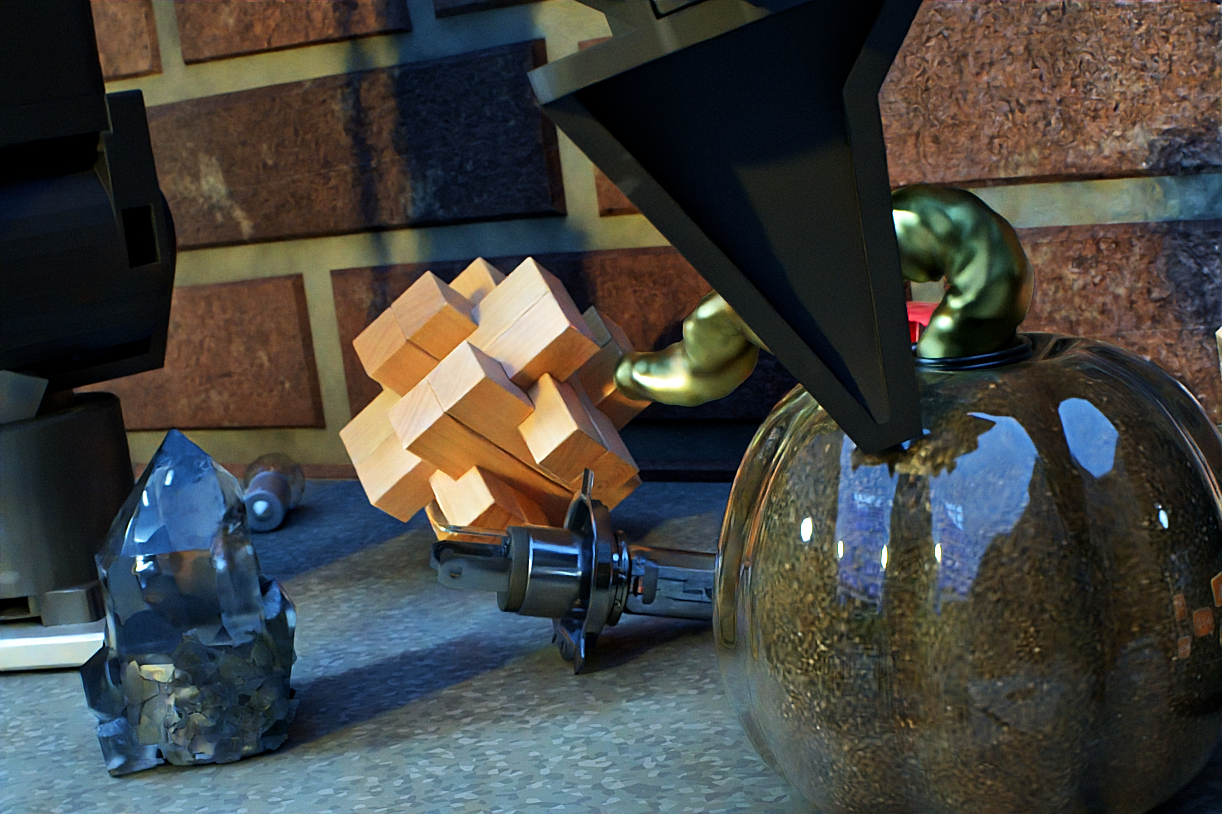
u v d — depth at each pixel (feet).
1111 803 1.059
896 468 1.029
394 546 2.090
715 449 2.224
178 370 2.669
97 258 1.683
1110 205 1.870
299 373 2.541
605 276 2.225
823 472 1.049
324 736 1.478
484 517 1.814
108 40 2.562
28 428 1.737
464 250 2.342
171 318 2.646
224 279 2.584
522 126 2.220
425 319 1.820
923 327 1.607
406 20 2.279
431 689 1.561
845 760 1.063
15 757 1.527
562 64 0.870
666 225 0.946
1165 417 1.037
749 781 1.268
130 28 2.532
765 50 0.939
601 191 2.189
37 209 1.649
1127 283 1.873
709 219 0.979
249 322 2.564
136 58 2.542
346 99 2.356
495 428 1.806
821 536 1.041
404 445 1.782
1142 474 1.010
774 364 2.131
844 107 0.917
